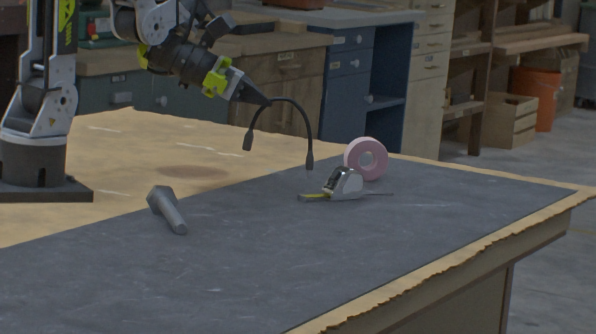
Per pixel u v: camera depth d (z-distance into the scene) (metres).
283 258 2.017
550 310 5.609
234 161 2.663
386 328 1.928
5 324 1.622
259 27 6.069
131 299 1.761
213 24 2.360
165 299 1.775
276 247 2.073
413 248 2.143
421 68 7.464
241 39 5.815
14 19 4.328
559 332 5.334
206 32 2.411
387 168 2.723
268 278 1.911
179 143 2.782
